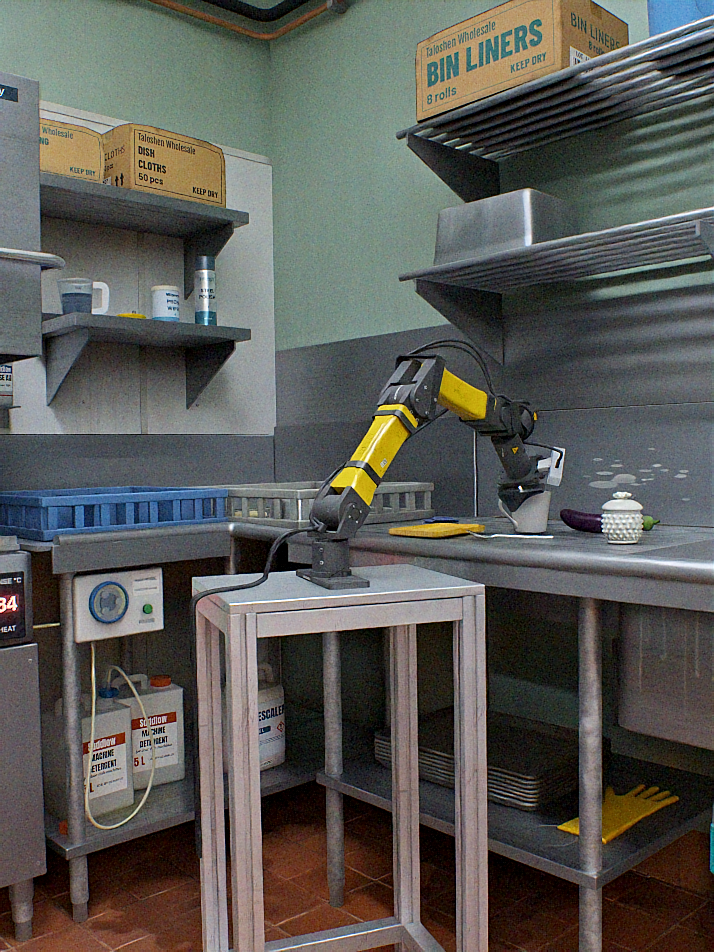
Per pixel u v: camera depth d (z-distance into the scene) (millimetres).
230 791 1335
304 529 1490
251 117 3135
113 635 2024
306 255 3066
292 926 1971
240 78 3102
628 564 1403
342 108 2913
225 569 2275
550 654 2370
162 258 2898
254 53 3142
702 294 2033
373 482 1559
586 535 1922
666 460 2075
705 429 2003
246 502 2309
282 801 2709
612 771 2024
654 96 2006
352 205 2890
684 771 2010
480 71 2046
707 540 1741
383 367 2805
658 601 1371
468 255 2138
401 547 1770
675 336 2086
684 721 1412
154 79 2873
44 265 1832
